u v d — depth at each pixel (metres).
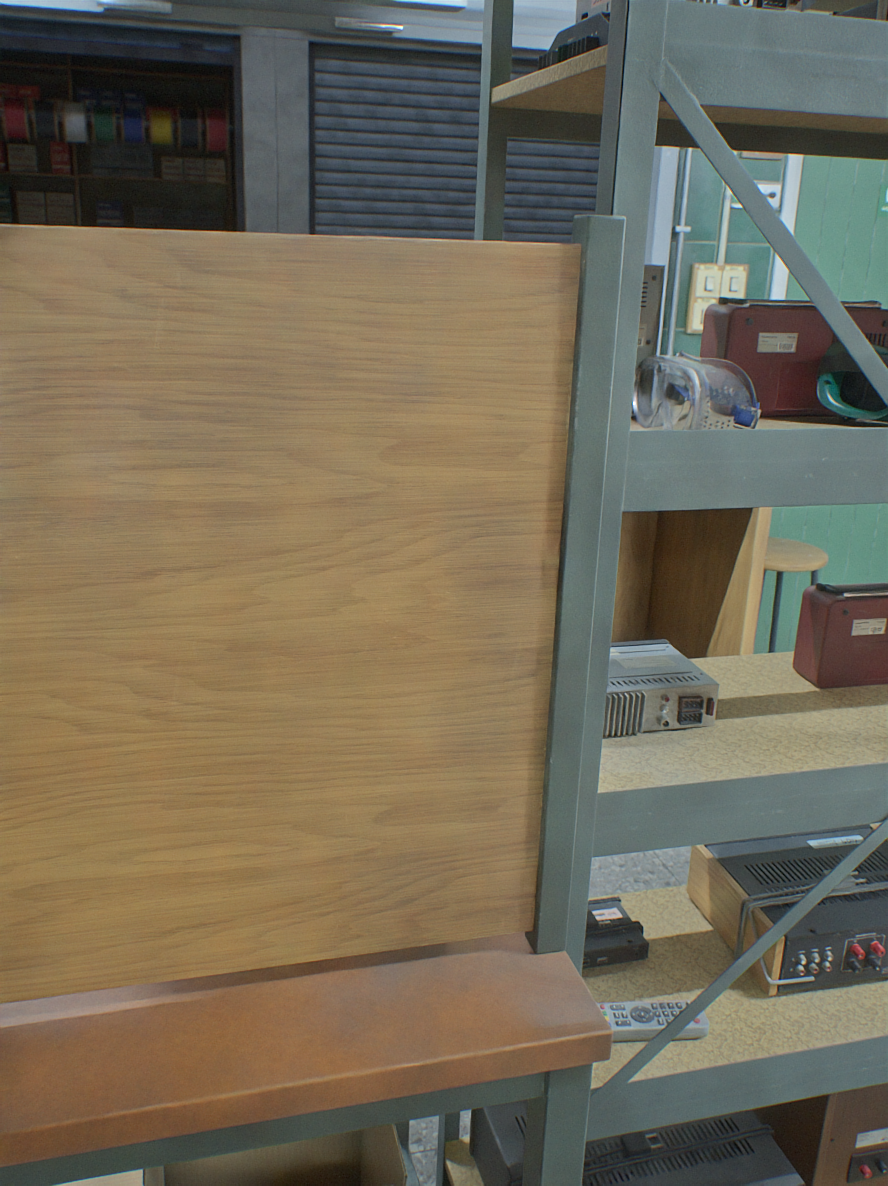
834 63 0.927
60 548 0.749
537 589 0.856
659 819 1.135
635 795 1.117
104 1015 0.870
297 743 0.844
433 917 0.929
